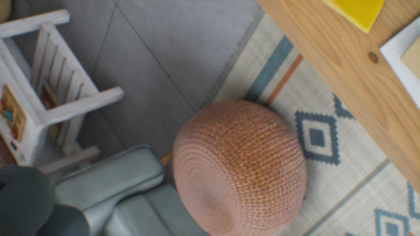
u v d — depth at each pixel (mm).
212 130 1708
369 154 1635
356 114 678
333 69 682
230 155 1661
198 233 2087
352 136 1661
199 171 1760
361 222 1740
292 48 1725
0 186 133
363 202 1709
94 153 2894
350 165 1701
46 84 2745
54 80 2691
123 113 2616
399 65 610
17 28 2532
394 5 595
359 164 1674
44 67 2730
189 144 1762
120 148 2744
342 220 1797
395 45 606
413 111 618
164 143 2437
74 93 2575
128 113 2582
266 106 1890
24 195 132
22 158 2464
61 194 1927
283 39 1740
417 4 575
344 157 1709
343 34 655
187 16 2053
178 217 2094
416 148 630
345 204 1766
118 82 2561
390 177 1605
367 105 661
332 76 686
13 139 2402
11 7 3136
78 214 159
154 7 2183
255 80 1890
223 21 1921
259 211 1669
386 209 1651
